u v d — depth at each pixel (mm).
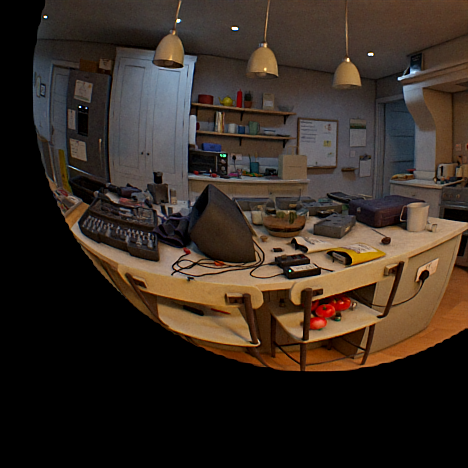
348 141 4198
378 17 2301
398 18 2287
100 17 2016
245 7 2176
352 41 2913
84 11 1779
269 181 2947
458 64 2405
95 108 2088
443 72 2625
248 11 2252
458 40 2560
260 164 3552
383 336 794
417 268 932
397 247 954
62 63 2288
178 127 2623
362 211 1381
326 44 3036
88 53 2605
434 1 1916
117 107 2314
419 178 2986
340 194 1888
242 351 691
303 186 3157
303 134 3880
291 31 2694
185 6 2088
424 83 2876
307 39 2902
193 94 3305
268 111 3497
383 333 798
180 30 2606
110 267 556
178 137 2605
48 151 1805
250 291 512
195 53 3390
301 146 3838
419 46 2932
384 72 4132
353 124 4271
